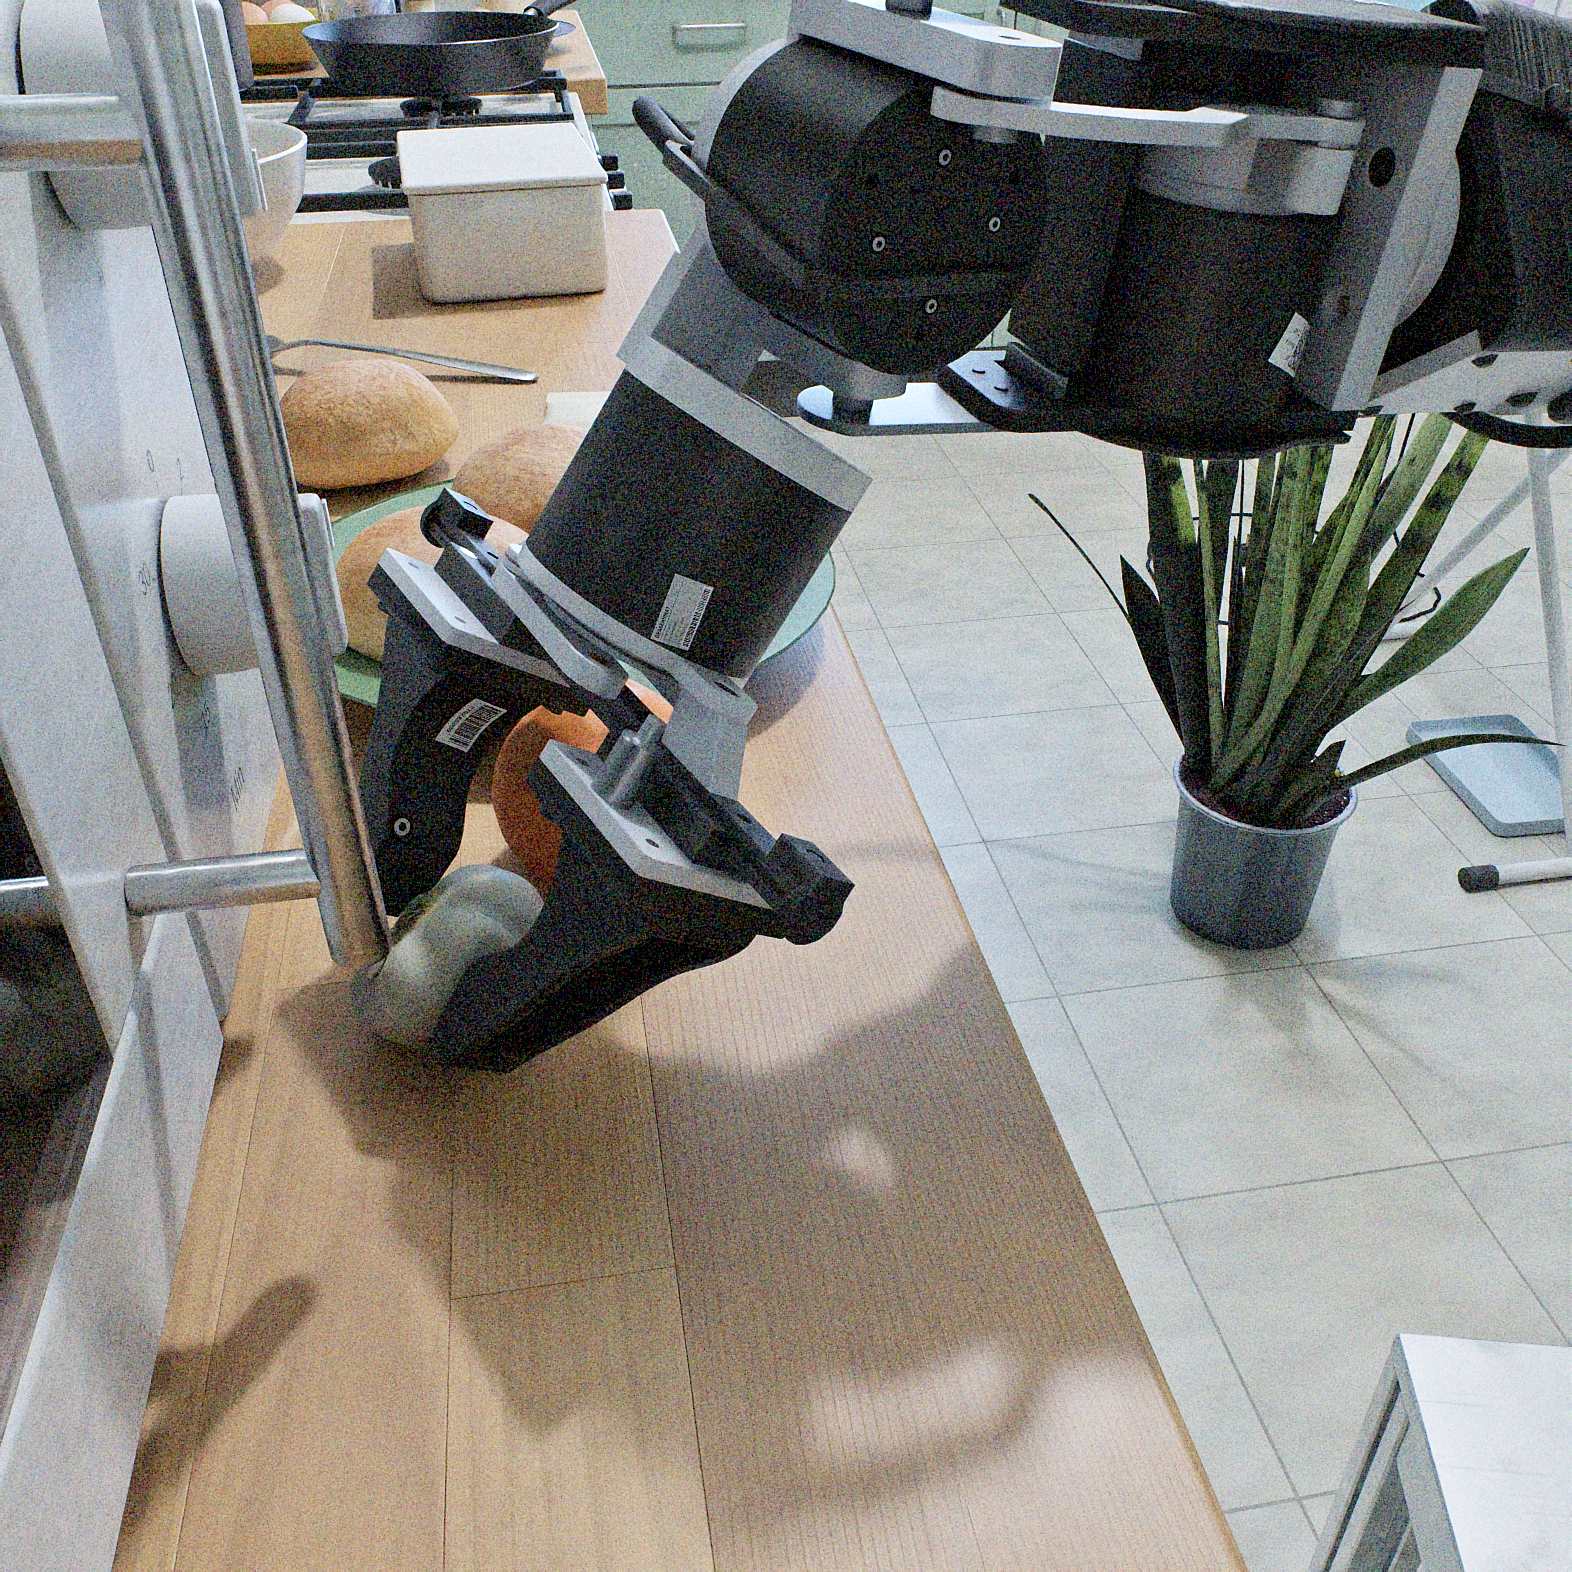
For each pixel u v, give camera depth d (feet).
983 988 1.170
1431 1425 2.392
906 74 0.870
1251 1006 5.460
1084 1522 0.808
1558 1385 2.451
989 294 0.970
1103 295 1.032
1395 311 1.063
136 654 0.934
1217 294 0.994
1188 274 0.990
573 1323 0.914
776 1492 0.822
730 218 0.934
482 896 1.061
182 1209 0.911
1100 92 0.966
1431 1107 5.035
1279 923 5.645
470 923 1.039
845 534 8.977
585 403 2.234
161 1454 0.843
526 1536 0.802
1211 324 1.005
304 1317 0.919
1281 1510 3.856
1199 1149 4.885
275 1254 0.959
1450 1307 4.370
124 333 0.981
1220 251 0.978
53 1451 0.678
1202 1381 4.171
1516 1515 2.266
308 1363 0.892
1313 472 5.044
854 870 1.299
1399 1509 2.655
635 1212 0.986
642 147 9.311
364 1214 0.985
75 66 0.825
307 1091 1.080
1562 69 1.041
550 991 0.950
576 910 0.933
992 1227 0.974
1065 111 0.820
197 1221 0.981
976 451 10.103
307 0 5.500
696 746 0.937
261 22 5.054
